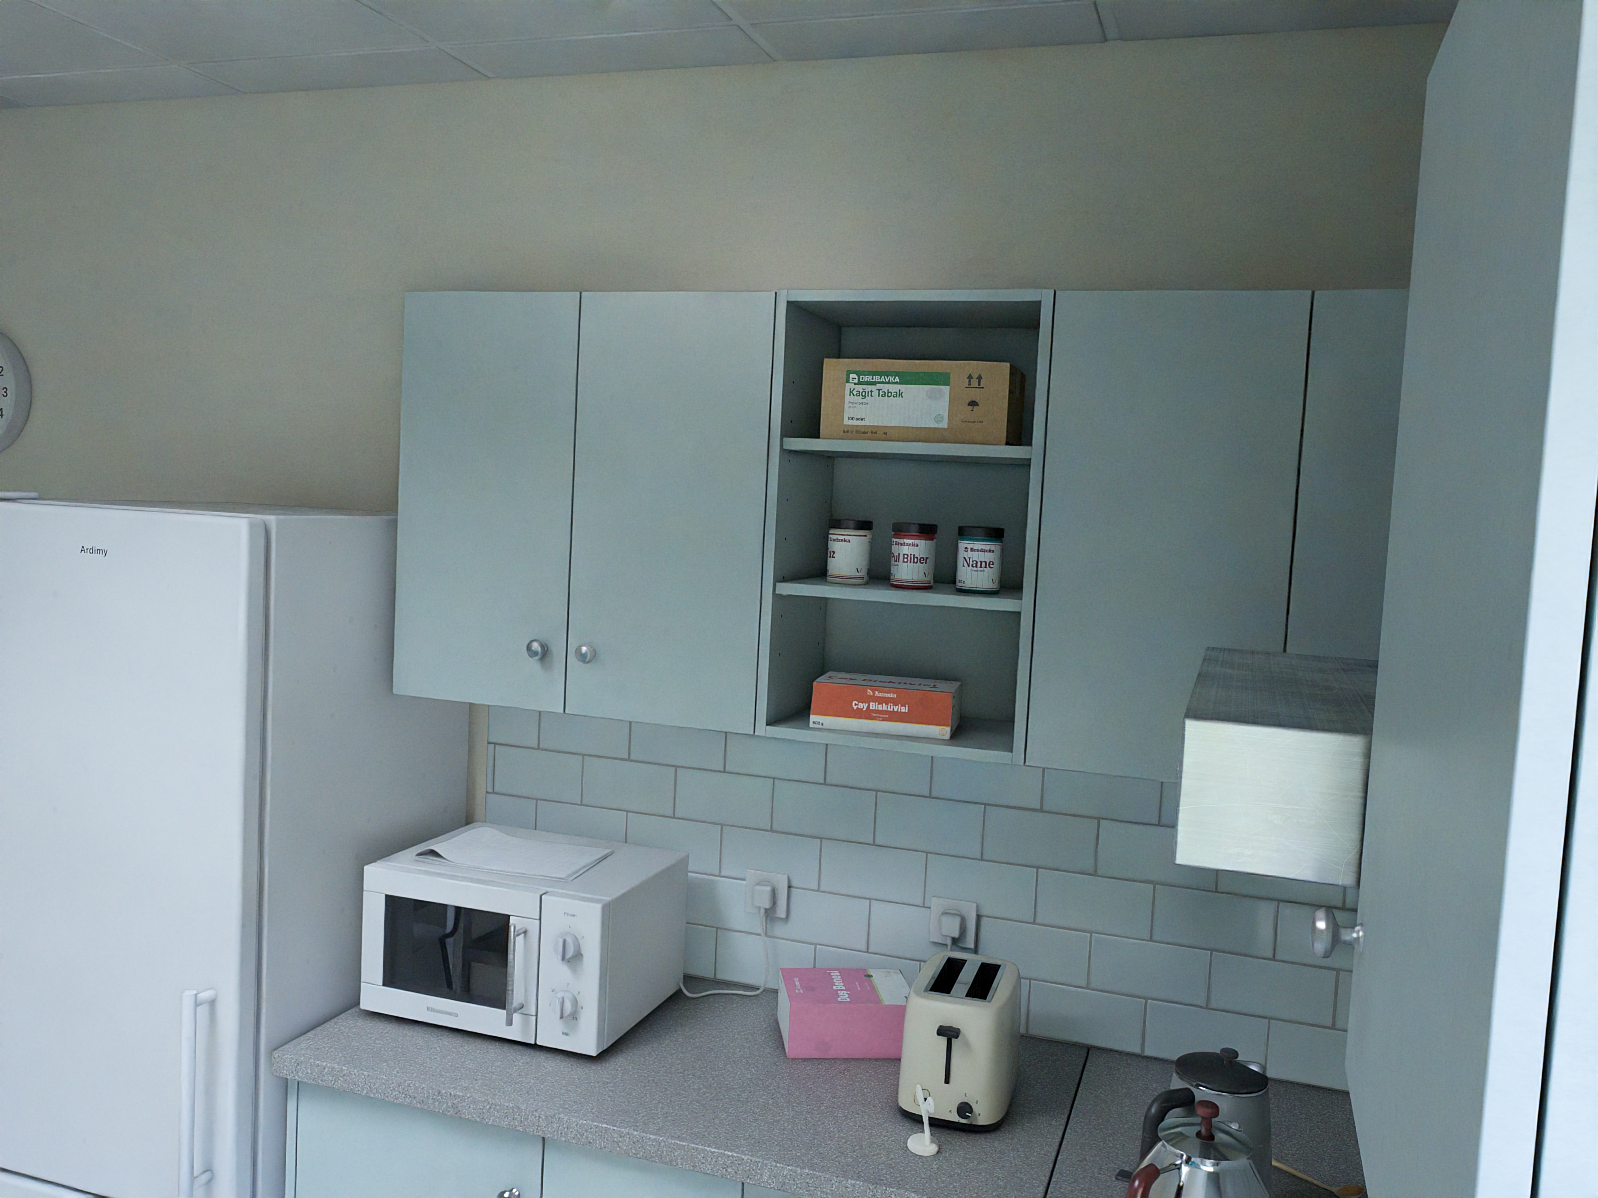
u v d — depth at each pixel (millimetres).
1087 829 2324
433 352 2322
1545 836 462
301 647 2189
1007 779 2365
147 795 2137
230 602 2063
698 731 2555
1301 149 2159
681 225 2517
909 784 2424
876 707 2138
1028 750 2021
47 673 2192
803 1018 2226
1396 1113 681
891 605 2388
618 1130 1955
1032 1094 2140
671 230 2524
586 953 2158
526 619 2290
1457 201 711
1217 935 2262
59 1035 2226
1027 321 2203
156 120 2903
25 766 2219
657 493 2198
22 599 2202
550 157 2598
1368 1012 835
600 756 2628
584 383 2231
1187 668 1939
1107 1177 1884
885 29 2238
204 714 2091
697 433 2169
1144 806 2290
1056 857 2344
